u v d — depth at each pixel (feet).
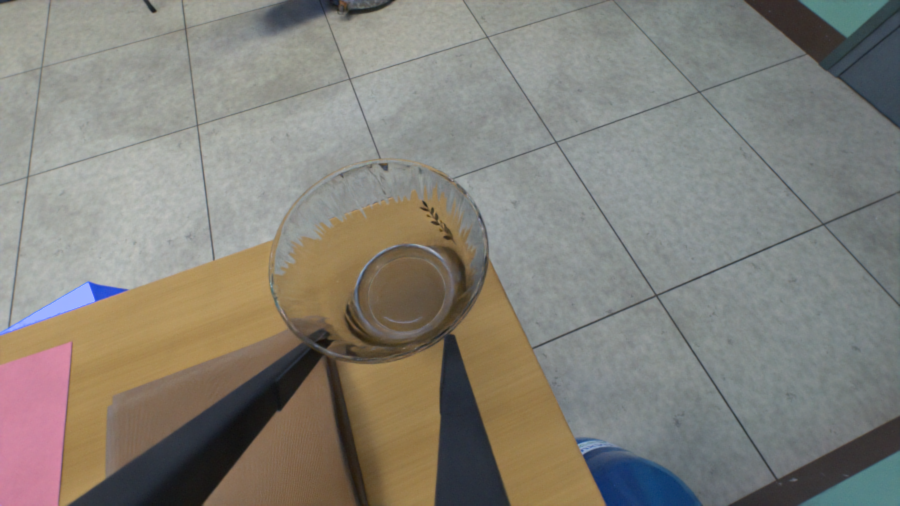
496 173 3.616
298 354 0.401
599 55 4.249
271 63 4.386
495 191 3.530
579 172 3.587
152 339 0.679
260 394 0.320
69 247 3.437
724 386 2.747
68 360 0.667
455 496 0.206
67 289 3.260
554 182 3.549
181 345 0.673
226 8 4.858
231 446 0.277
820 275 3.075
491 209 3.449
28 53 4.617
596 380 2.795
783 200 3.381
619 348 2.887
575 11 4.587
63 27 4.811
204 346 0.670
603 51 4.274
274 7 4.831
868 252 3.144
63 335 0.688
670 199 3.426
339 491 0.526
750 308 2.981
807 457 2.542
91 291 1.704
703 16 4.466
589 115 3.881
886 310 2.937
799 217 3.304
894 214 3.283
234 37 4.607
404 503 0.560
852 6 3.650
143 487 0.210
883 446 2.370
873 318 2.915
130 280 3.275
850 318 2.921
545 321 2.995
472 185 3.567
